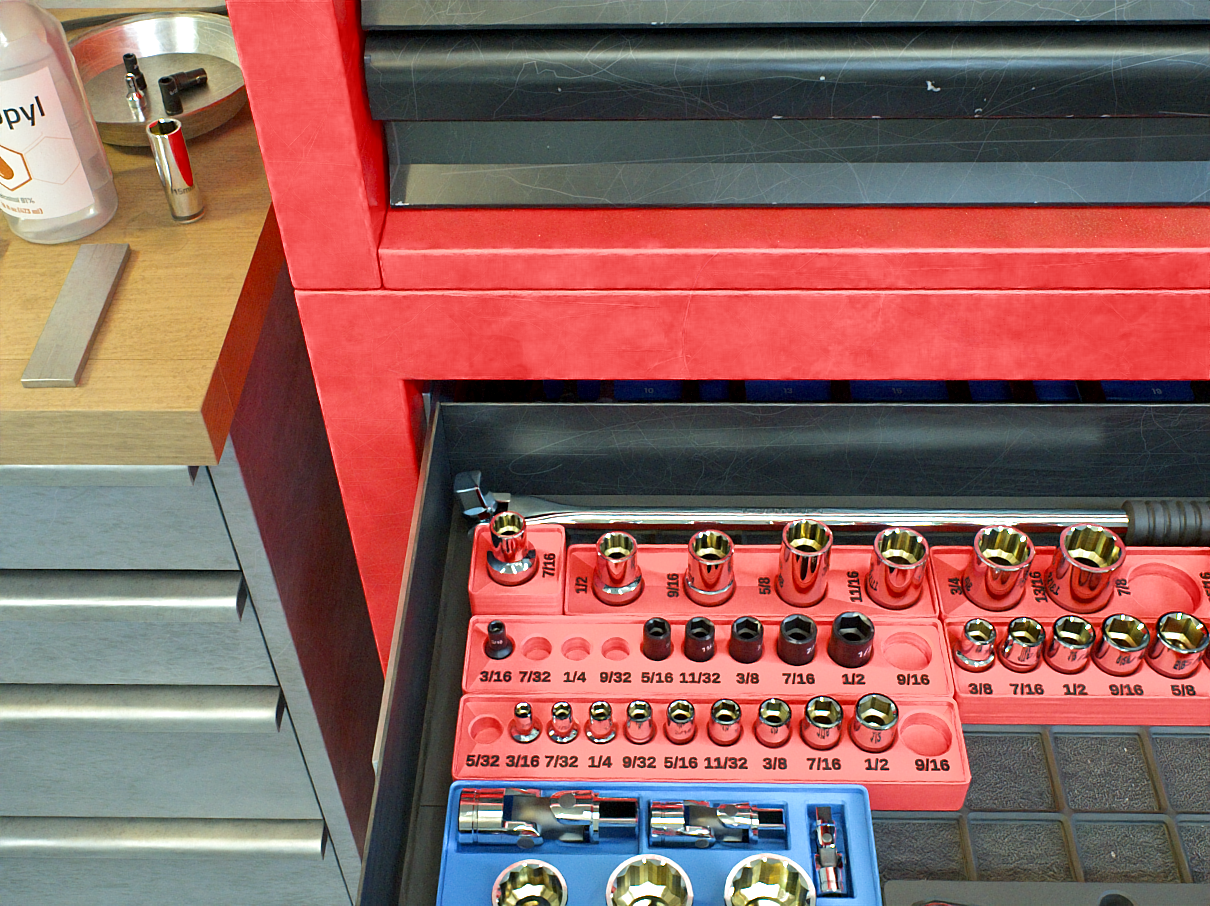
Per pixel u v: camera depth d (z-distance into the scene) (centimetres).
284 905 125.4
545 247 56.9
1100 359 60.4
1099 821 55.1
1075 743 57.8
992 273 57.1
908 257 56.6
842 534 64.8
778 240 57.0
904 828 55.2
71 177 80.9
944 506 67.0
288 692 99.8
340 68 51.0
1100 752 57.5
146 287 80.6
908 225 57.5
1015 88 53.0
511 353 60.9
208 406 74.3
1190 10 51.6
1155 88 52.8
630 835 52.8
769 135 57.3
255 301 83.2
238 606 90.1
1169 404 62.9
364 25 52.5
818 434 64.7
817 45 52.7
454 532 67.3
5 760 108.3
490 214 58.7
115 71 95.7
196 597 89.7
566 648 60.1
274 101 52.0
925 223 57.6
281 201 55.3
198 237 84.1
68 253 83.2
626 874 48.9
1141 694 57.0
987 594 59.8
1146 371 60.8
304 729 103.3
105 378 74.9
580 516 65.1
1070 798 56.0
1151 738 57.6
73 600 89.9
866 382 87.6
